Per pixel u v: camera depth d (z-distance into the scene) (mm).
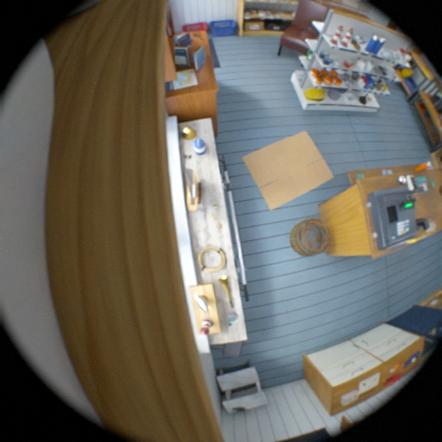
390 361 1232
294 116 2624
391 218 1286
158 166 144
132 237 136
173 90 1715
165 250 134
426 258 2273
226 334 1673
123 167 144
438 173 1544
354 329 2134
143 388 115
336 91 2317
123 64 164
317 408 1356
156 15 182
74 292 128
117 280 130
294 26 2426
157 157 145
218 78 2735
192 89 1715
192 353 124
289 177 2465
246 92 2687
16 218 66
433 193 1501
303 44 2390
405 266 2264
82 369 115
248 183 2456
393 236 1276
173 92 1711
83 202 140
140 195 141
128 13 187
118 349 121
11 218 62
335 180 2470
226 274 1768
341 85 2177
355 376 1283
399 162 2538
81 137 150
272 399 1743
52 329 81
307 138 2555
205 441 104
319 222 2073
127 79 160
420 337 1275
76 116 154
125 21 182
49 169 145
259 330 2166
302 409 1418
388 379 1165
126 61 165
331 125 2611
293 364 2072
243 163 2499
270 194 2427
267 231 2362
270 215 2393
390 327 1848
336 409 1159
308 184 2451
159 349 122
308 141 2548
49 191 141
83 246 134
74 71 167
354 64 1873
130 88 158
